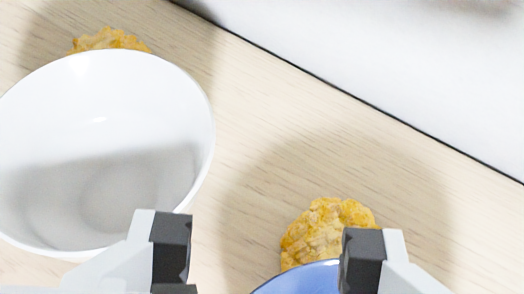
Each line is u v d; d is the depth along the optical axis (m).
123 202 0.482
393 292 0.217
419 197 0.478
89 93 0.487
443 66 0.450
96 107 0.492
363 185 0.486
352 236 0.228
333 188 0.487
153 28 0.565
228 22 0.556
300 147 0.504
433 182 0.482
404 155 0.494
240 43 0.551
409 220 0.471
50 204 0.476
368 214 0.460
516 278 0.448
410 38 0.450
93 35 0.567
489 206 0.471
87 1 0.584
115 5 0.580
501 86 0.433
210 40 0.555
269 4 0.511
